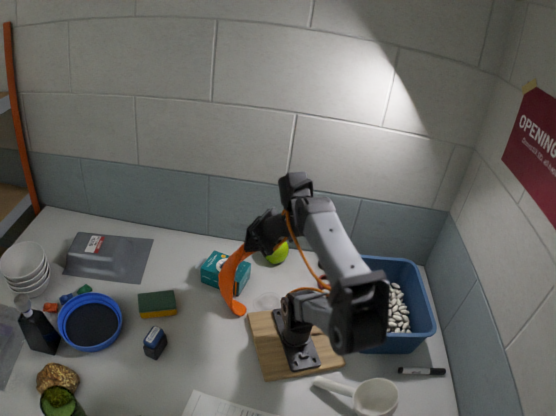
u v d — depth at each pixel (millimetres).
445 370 805
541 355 495
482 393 649
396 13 749
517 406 512
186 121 958
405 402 744
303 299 732
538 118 614
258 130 957
